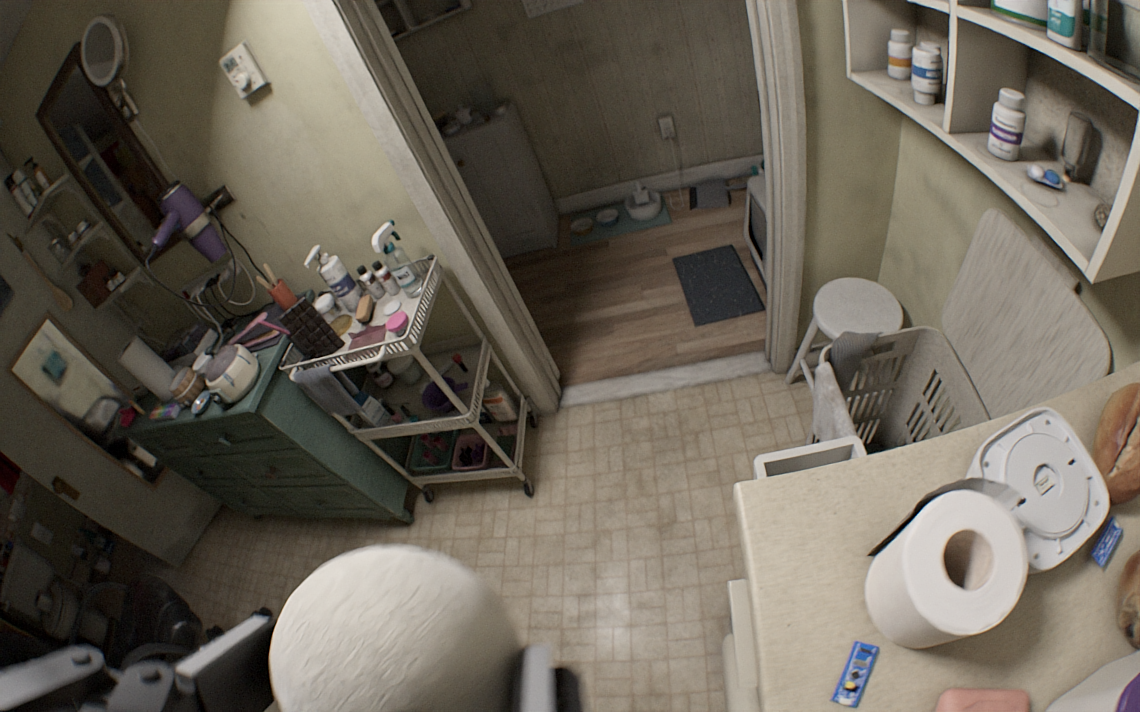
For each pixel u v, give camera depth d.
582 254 2.310
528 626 1.172
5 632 0.446
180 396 1.015
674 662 0.988
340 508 1.453
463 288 1.248
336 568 0.091
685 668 0.968
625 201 2.380
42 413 1.059
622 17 1.774
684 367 1.631
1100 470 0.211
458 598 0.091
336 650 0.070
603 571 1.228
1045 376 0.455
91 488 1.274
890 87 0.609
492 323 1.326
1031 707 0.145
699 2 1.682
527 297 2.208
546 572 1.276
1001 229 0.532
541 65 1.974
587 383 1.728
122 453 1.410
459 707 0.071
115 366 1.357
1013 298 0.527
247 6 0.633
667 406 1.546
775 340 1.382
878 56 0.653
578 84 2.046
